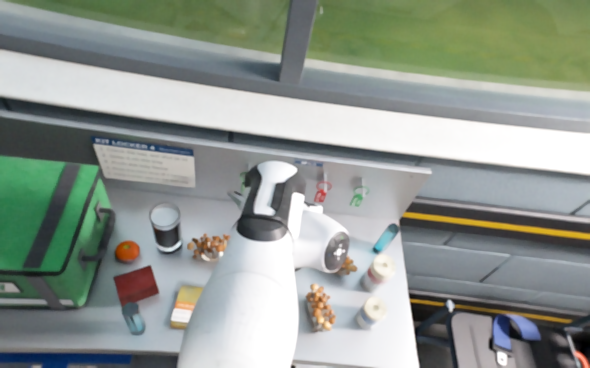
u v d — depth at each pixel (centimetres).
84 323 93.1
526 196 115.6
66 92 93.5
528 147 105.5
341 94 102.0
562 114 107.5
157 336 93.5
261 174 65.4
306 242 69.2
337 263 71.3
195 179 107.2
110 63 97.9
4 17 96.8
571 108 109.1
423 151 100.1
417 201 115.4
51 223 83.3
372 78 105.7
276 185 61.6
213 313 38.9
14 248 80.1
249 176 66.6
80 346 90.7
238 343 36.1
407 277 159.3
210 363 35.8
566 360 144.7
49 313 93.4
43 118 93.5
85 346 90.8
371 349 98.8
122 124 98.8
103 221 98.7
